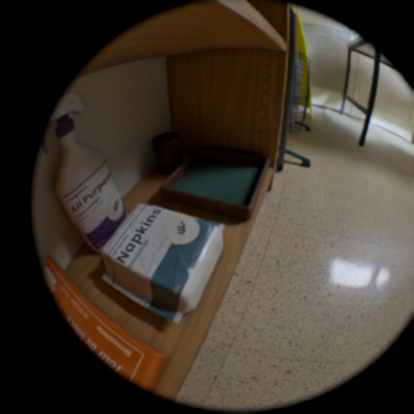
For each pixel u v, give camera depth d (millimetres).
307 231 424
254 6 208
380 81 1075
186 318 209
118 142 324
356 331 235
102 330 119
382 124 1353
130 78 278
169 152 401
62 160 164
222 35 149
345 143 855
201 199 336
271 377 193
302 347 232
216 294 239
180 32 111
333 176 603
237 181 414
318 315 275
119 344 113
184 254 214
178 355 167
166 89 405
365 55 901
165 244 223
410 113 1092
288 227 433
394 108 1175
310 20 928
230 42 210
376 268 335
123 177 369
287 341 244
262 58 301
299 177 585
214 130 459
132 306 209
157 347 170
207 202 337
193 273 200
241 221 340
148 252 212
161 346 172
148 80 331
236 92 374
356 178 606
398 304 252
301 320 271
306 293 311
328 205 492
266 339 249
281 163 573
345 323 253
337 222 445
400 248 367
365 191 550
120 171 355
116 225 283
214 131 461
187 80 381
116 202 278
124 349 111
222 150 470
